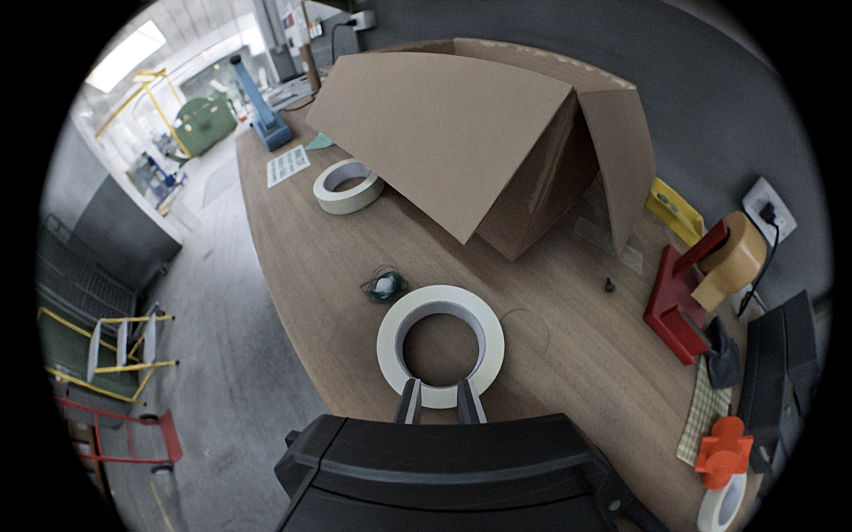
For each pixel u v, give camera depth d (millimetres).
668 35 115
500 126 116
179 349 1053
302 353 216
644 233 277
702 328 186
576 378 189
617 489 103
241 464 721
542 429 59
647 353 189
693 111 183
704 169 231
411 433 63
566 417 64
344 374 205
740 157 138
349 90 205
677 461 111
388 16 519
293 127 552
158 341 1070
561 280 245
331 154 415
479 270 257
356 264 269
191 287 1344
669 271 218
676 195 288
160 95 3829
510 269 256
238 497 597
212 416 843
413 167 154
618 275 243
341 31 721
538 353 207
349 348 219
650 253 258
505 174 117
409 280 255
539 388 189
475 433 62
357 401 192
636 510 86
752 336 140
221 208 1867
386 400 192
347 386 199
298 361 1060
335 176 340
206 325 1163
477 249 272
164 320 1179
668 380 167
